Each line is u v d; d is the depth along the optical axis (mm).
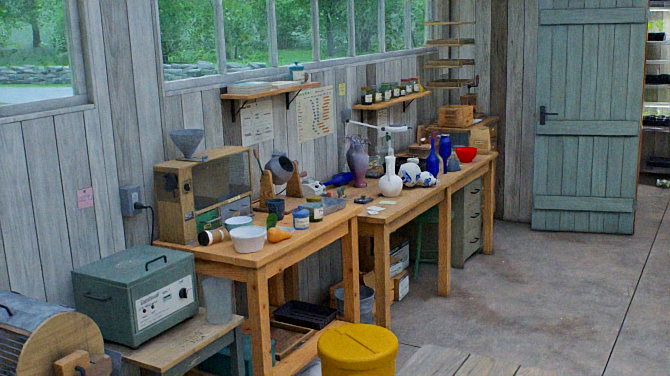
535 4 5550
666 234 5555
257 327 2862
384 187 3902
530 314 4179
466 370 1869
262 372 2907
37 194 2532
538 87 5479
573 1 5255
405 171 4067
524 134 5838
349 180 4251
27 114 2473
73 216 2684
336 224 3286
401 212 3682
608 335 3866
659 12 7234
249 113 3602
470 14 5834
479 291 4557
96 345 2167
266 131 3748
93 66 2699
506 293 4507
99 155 2769
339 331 3118
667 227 5731
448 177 4352
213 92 3341
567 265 4961
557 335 3893
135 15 2863
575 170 5556
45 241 2581
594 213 5596
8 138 2406
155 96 3008
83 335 2118
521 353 3704
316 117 4180
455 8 5886
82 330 2113
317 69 4140
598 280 4663
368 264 4525
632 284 4571
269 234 2947
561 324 4028
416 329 4038
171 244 2994
